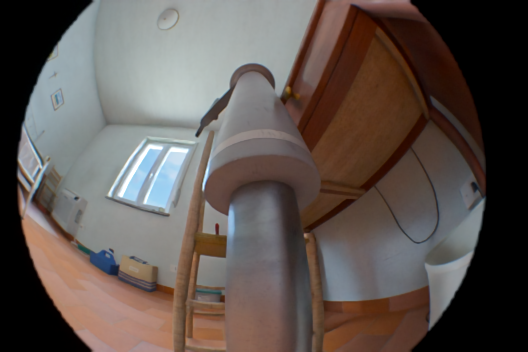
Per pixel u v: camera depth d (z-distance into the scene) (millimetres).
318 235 810
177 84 1760
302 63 233
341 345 113
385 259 302
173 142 2218
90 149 1395
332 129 272
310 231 866
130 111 1927
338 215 676
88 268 314
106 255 726
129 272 651
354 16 60
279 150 86
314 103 213
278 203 91
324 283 600
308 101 214
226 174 97
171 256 1077
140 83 1546
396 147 288
